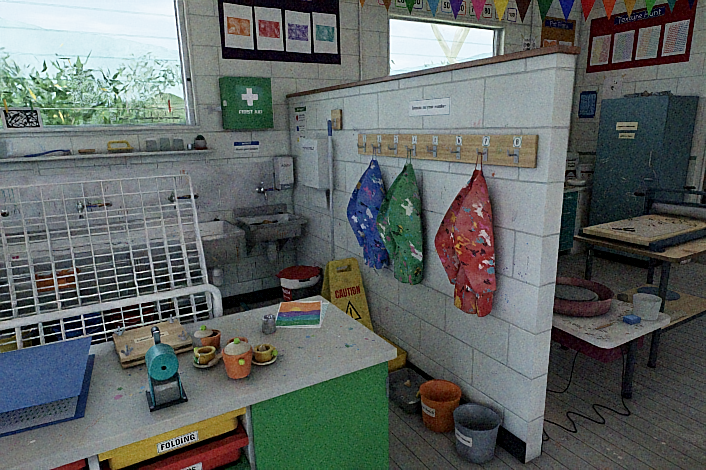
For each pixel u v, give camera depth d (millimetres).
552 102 1606
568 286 2711
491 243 1849
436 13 4173
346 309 2834
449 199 2142
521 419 1941
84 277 2710
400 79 2338
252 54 3429
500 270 1927
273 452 1157
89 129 2988
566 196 4716
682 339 3023
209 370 1176
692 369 2660
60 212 3013
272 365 1193
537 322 1807
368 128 2664
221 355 1214
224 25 3291
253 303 3816
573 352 2886
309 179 3193
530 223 1760
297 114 3506
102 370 1188
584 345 2398
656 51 4517
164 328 1353
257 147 3587
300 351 1264
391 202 2271
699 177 4409
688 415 2249
